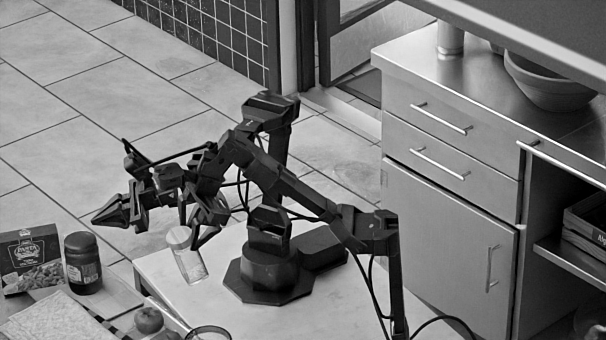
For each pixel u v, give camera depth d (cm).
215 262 317.2
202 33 556.9
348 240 246.7
